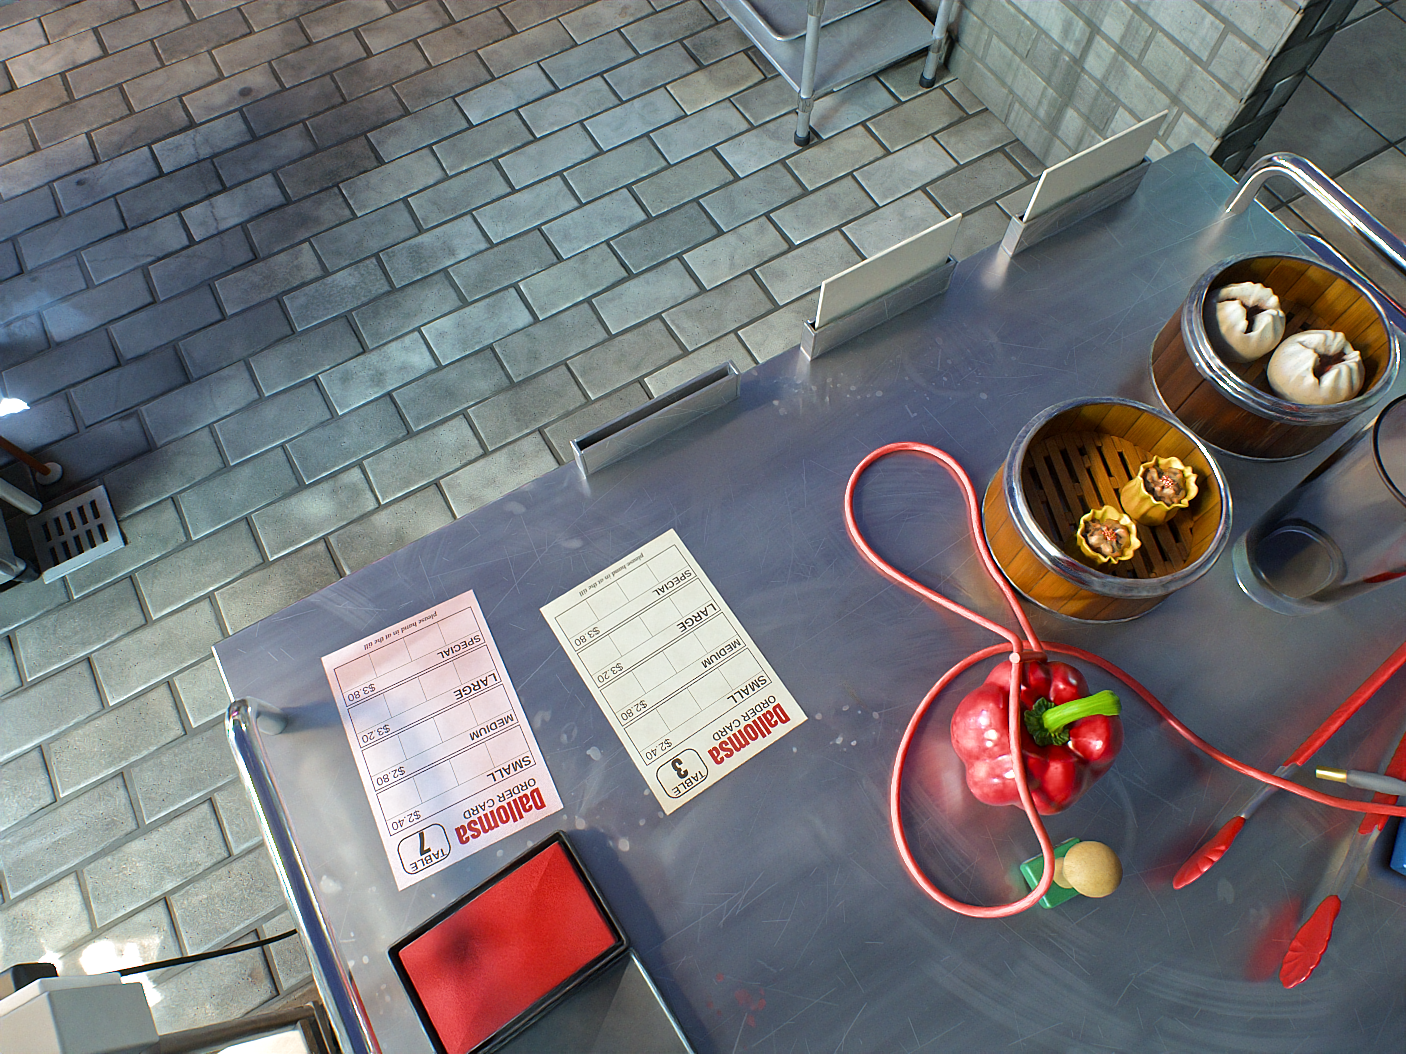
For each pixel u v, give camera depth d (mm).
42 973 605
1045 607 557
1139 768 522
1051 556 515
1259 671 544
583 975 469
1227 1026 469
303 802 521
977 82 1907
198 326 1723
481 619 564
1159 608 561
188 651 1464
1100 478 570
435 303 1739
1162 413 545
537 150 1894
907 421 618
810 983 480
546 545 584
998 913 482
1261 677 543
